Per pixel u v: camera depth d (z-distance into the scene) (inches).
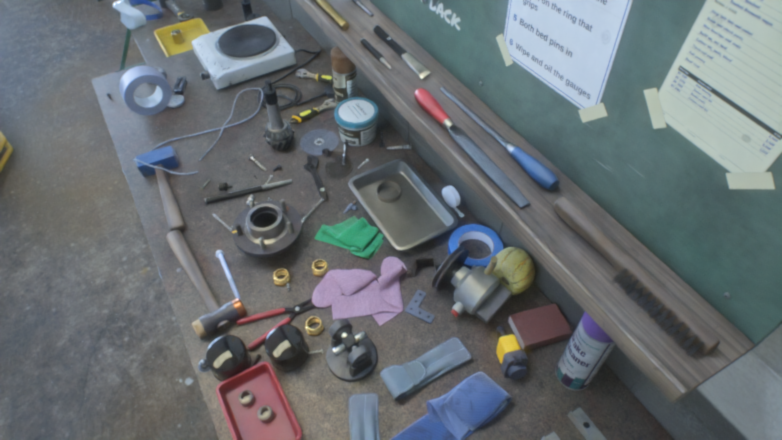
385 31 45.61
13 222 98.84
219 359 39.36
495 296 42.29
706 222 26.14
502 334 40.48
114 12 147.20
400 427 38.14
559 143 33.49
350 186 51.58
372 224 50.24
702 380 25.29
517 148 34.63
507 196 32.96
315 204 52.06
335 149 57.03
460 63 39.84
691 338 25.72
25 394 77.49
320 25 47.20
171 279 46.86
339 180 54.06
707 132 24.16
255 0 85.93
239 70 63.18
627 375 39.21
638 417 38.14
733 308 26.72
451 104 39.05
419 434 37.15
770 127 21.61
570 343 37.04
